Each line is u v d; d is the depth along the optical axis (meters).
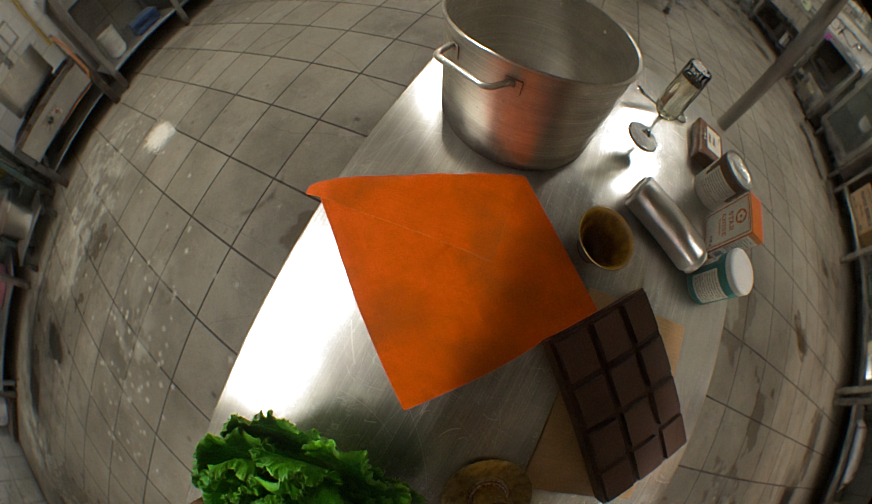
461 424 0.350
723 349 0.537
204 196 0.666
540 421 0.347
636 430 0.299
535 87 0.274
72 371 0.510
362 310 0.389
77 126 0.692
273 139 0.705
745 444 0.445
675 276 0.395
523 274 0.399
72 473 0.372
